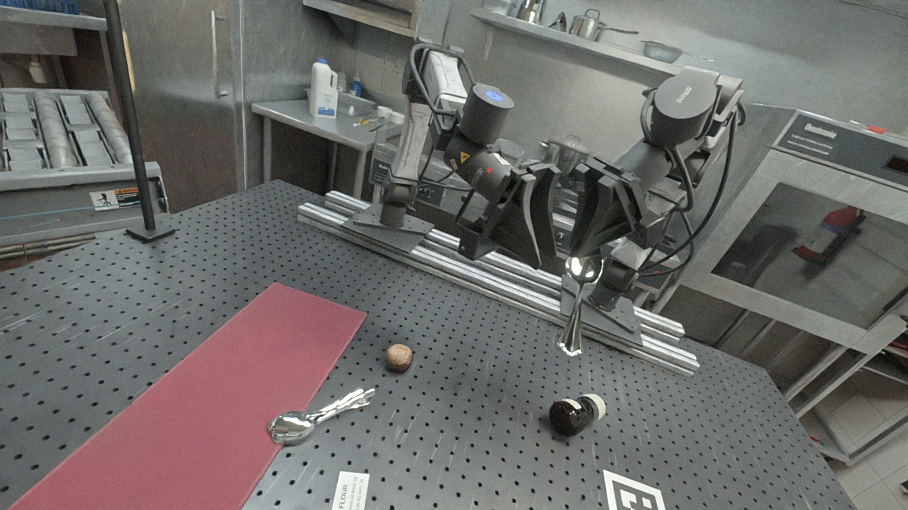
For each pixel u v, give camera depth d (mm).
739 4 1615
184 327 589
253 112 1760
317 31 1967
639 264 775
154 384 493
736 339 2285
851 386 1949
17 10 2117
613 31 1792
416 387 608
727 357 943
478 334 764
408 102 743
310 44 1954
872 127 1181
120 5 1594
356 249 918
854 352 1678
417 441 528
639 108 1899
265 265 773
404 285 842
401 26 1702
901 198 1173
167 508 385
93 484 385
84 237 1835
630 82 1862
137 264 678
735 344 2301
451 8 1954
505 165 476
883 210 1201
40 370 472
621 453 602
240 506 403
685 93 383
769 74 1687
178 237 776
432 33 1864
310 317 674
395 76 2196
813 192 1241
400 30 1698
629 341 813
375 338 678
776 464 670
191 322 600
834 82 1632
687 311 2300
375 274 854
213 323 611
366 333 683
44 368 475
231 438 461
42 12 2220
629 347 838
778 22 1602
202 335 584
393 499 454
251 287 706
